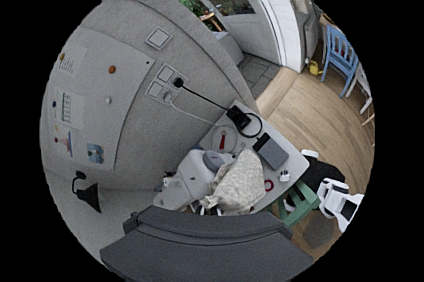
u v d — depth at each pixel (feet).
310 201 0.518
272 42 2.524
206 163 0.819
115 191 1.628
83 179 0.865
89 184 1.059
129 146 1.326
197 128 1.915
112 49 0.455
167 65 0.923
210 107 1.742
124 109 0.948
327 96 1.962
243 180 0.552
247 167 0.696
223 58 1.179
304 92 2.718
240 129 1.604
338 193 0.417
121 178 1.599
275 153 1.157
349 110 1.076
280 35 1.924
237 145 1.646
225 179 0.567
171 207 0.915
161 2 0.332
